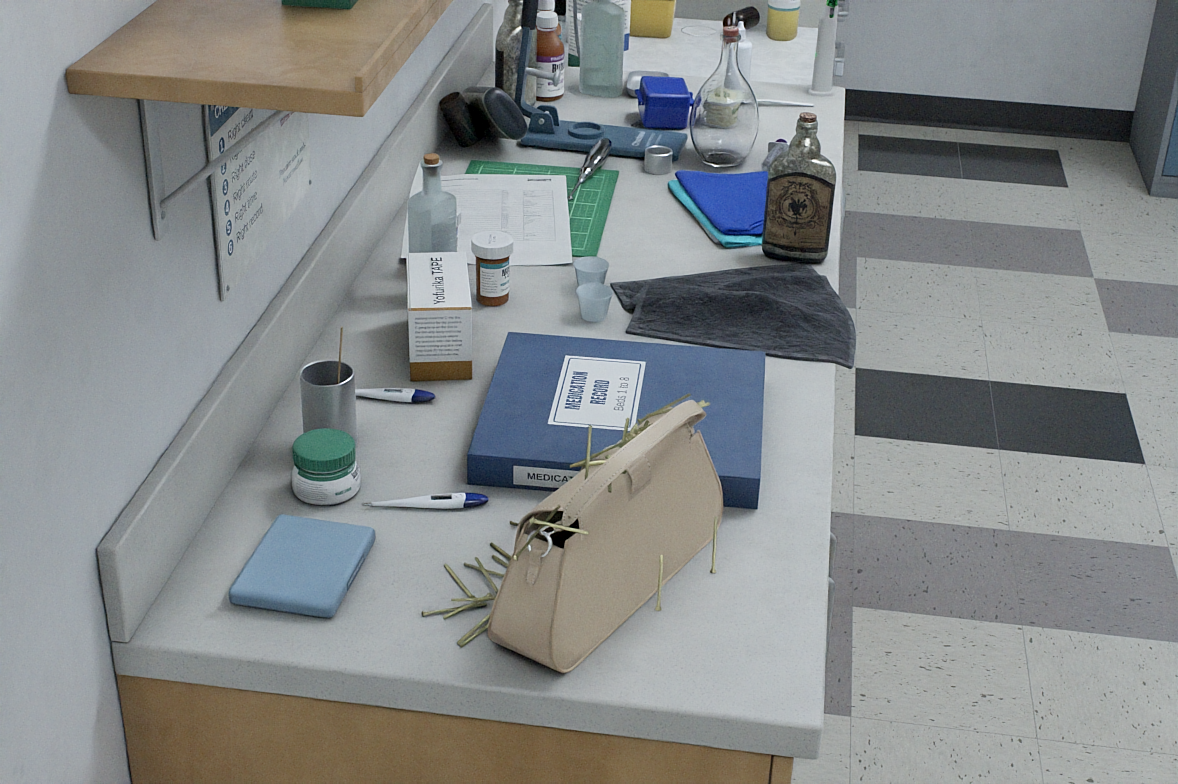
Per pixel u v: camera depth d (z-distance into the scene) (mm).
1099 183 4796
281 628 1454
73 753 1385
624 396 1755
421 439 1738
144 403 1466
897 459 3433
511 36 2512
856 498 3299
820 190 2089
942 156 4946
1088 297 4132
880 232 4443
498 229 2203
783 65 3017
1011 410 3626
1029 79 5055
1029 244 4404
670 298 2001
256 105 1227
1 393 1193
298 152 1823
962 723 2718
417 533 1587
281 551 1524
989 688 2798
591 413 1722
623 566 1456
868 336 3912
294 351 1833
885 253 4326
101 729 1441
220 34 1318
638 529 1467
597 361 1821
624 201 2307
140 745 1492
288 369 1817
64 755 1367
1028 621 2964
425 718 1426
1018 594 3034
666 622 1478
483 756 1437
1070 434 3543
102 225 1339
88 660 1398
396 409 1791
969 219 4538
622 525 1442
